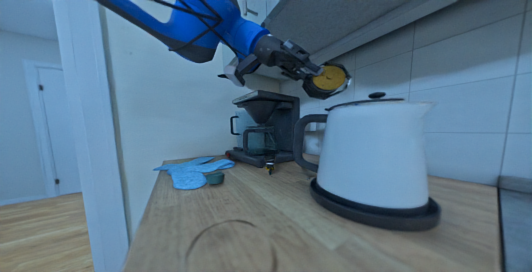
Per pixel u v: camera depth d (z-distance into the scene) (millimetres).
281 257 140
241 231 176
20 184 1644
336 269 127
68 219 1316
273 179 360
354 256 140
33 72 1627
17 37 1563
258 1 395
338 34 440
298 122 310
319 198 233
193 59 317
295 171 426
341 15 366
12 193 1621
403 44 408
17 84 1585
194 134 660
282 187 309
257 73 737
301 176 380
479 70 311
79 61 457
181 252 147
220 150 729
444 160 360
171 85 600
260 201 250
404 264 131
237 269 128
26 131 1639
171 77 598
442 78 354
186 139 644
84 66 464
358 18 377
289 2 328
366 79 491
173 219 201
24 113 1623
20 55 1581
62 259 904
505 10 283
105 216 516
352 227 181
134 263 135
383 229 177
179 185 312
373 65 472
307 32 429
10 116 1577
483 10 302
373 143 189
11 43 1547
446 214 207
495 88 297
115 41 504
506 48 284
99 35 472
